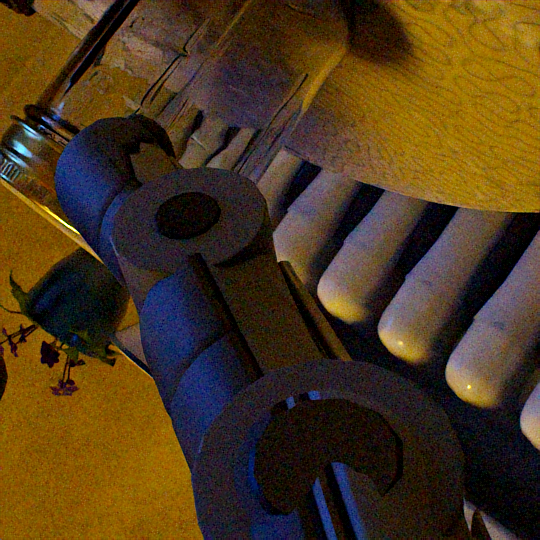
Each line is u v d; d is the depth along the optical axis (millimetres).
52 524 866
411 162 353
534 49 197
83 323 787
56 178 110
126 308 828
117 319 816
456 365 546
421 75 258
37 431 922
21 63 1172
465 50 222
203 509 64
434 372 613
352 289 602
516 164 275
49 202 206
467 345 547
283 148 507
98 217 101
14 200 1087
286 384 71
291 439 66
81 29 565
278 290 87
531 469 671
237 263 88
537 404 512
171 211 92
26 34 1156
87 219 103
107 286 799
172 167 108
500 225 577
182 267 86
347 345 790
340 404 68
